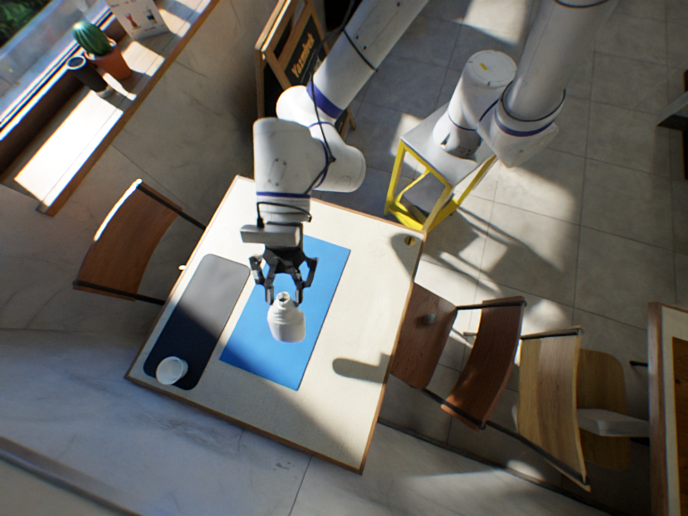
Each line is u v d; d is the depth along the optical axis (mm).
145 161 1115
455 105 914
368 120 1989
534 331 1503
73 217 930
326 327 788
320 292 817
